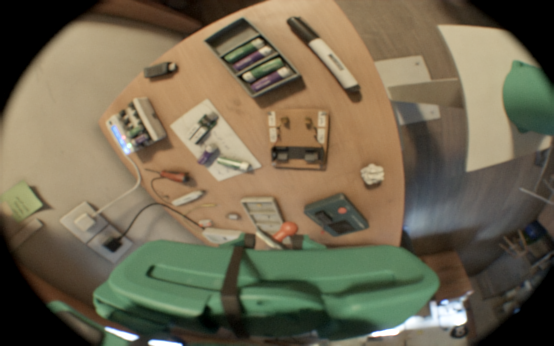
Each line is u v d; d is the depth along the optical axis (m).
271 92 0.195
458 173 0.893
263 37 0.144
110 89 0.305
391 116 0.184
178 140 0.264
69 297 0.090
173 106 0.225
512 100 0.114
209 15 0.538
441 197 1.041
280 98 0.198
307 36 0.129
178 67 0.182
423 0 0.259
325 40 0.139
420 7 0.308
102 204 0.273
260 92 0.179
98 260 0.209
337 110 0.195
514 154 0.179
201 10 0.507
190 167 0.297
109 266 0.224
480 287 1.668
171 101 0.220
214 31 0.143
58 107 0.172
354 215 0.271
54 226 0.150
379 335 0.937
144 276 0.064
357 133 0.209
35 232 0.105
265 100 0.203
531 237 0.805
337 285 0.075
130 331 0.114
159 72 0.178
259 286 0.075
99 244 0.226
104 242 0.233
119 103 0.231
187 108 0.224
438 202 1.074
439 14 0.297
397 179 0.238
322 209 0.274
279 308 0.054
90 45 0.183
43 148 0.152
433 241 1.380
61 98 0.173
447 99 0.320
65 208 0.187
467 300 1.628
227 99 0.208
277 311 0.054
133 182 0.368
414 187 1.041
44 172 0.154
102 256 0.222
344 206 0.262
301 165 0.244
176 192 0.355
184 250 0.103
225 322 0.056
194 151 0.271
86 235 0.207
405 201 1.129
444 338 0.543
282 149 0.226
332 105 0.192
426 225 1.247
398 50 0.553
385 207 0.276
